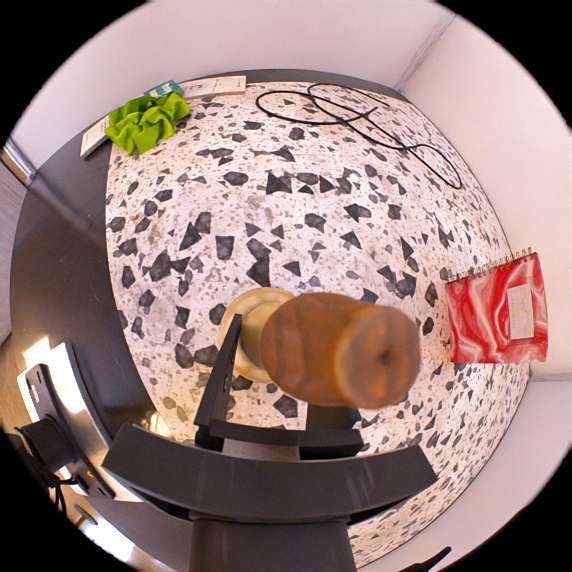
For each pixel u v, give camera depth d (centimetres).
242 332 11.9
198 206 18.3
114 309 14.7
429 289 22.3
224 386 7.6
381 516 14.4
